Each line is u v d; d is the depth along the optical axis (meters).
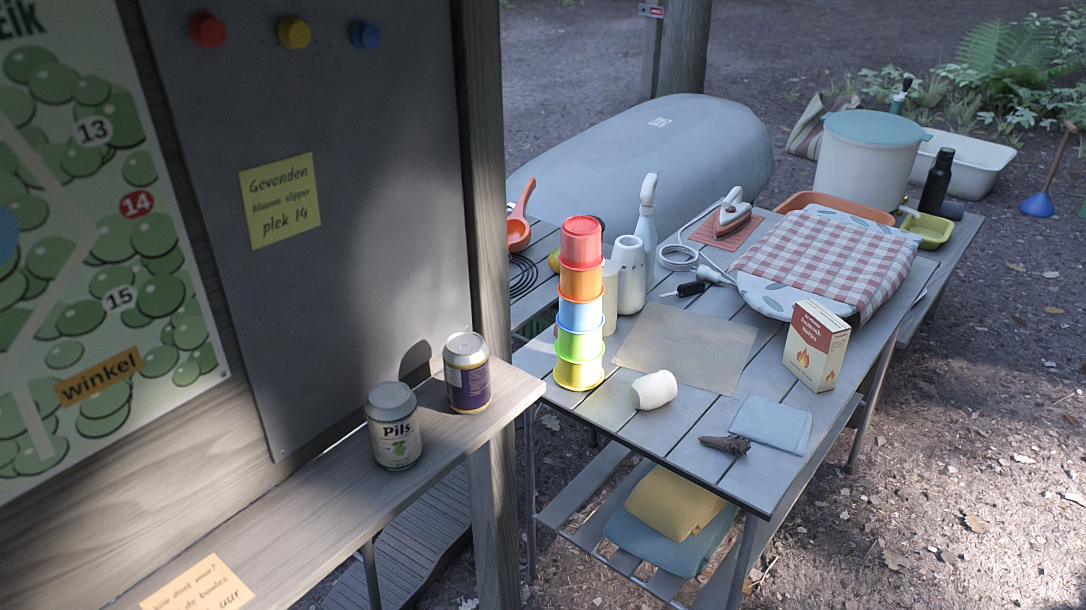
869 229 1.807
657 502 1.621
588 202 2.307
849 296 1.556
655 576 1.597
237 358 0.851
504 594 1.602
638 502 1.636
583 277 1.291
